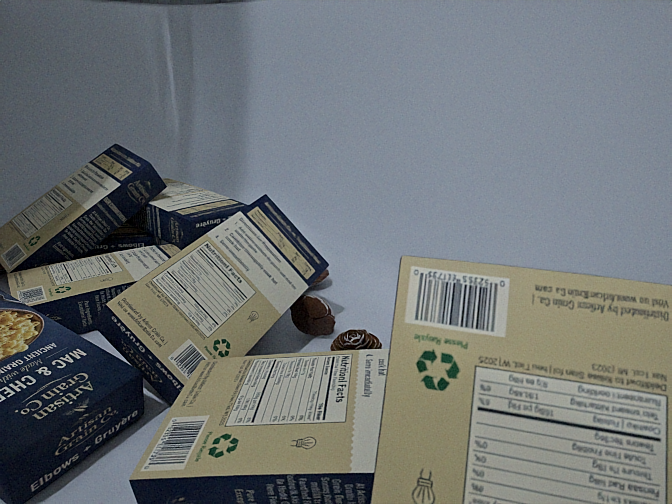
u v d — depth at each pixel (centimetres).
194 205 62.5
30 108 81.1
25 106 80.6
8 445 28.5
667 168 37.2
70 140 84.9
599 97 40.5
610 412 16.2
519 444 16.5
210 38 88.3
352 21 63.1
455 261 18.6
